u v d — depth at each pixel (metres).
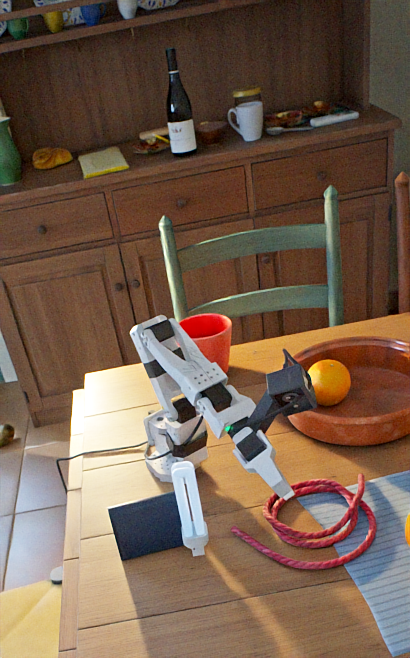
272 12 2.352
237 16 2.348
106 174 2.199
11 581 2.070
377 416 1.012
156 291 2.444
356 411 1.131
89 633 0.852
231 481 1.049
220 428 0.866
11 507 2.362
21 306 2.423
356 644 0.779
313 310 2.557
